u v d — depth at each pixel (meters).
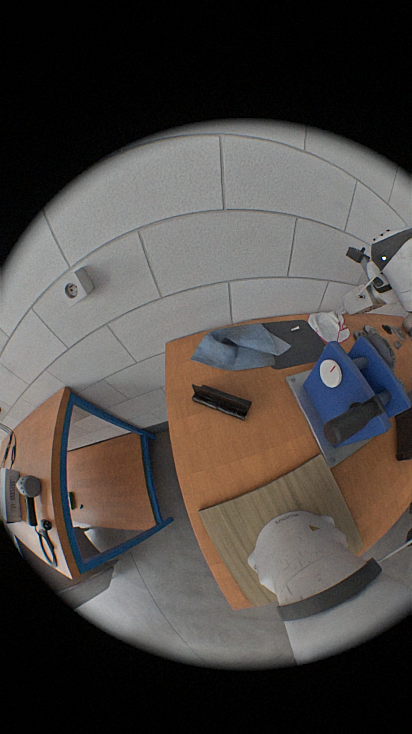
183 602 0.369
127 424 0.762
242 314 0.462
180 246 0.214
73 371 0.322
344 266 0.344
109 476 0.735
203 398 0.320
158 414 0.848
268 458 0.275
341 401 0.220
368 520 0.187
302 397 0.325
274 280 0.373
